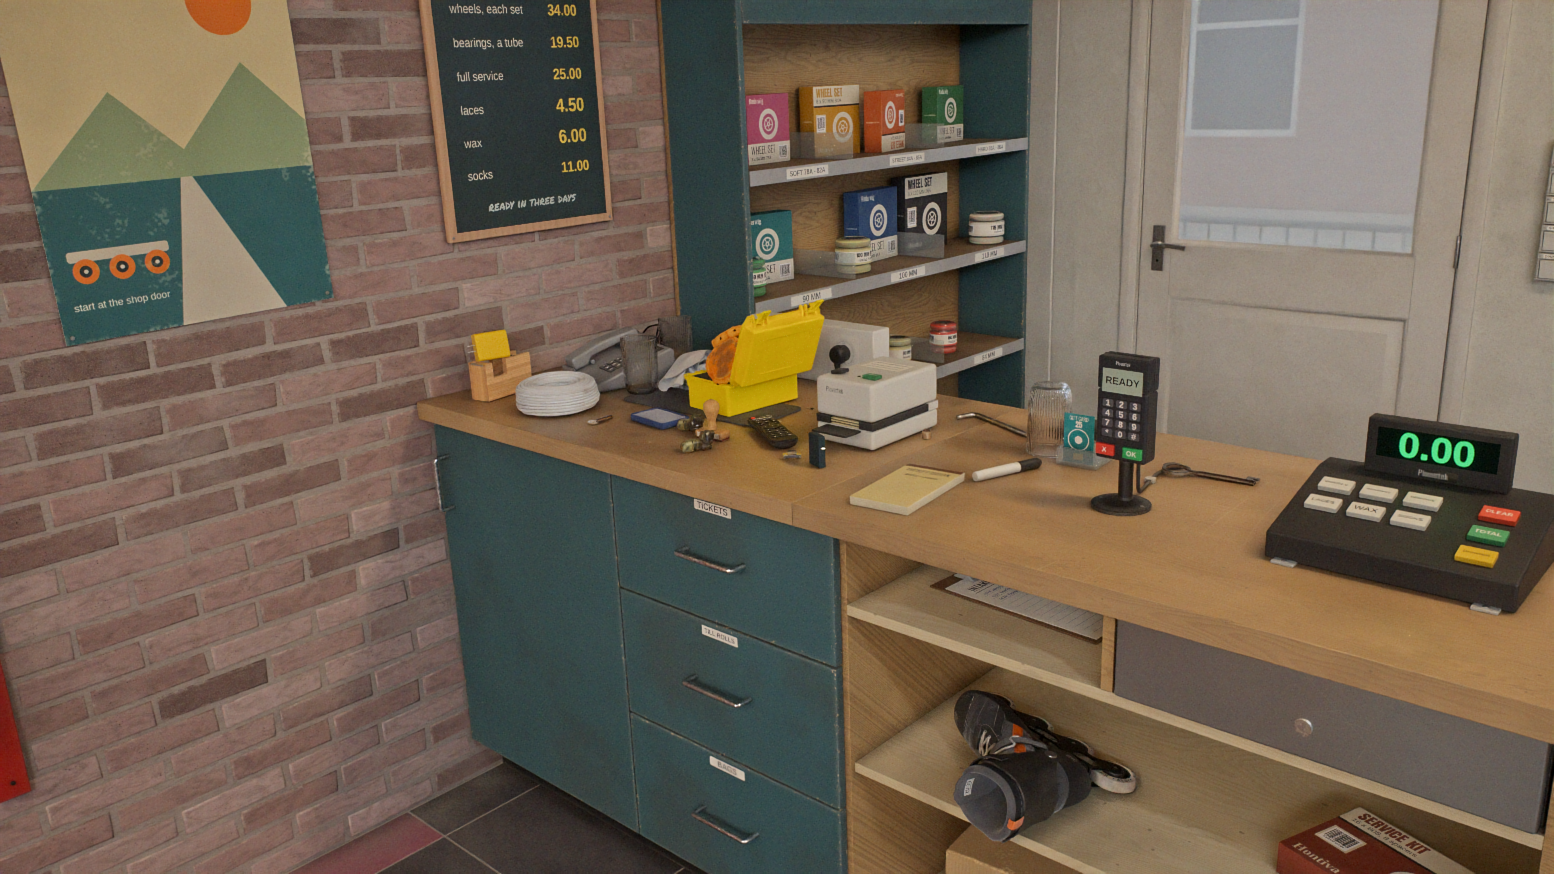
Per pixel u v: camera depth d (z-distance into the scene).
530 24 2.699
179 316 2.261
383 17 2.468
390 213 2.545
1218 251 3.881
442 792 2.895
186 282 2.260
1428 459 1.665
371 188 2.506
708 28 2.875
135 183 2.168
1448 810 1.401
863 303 3.744
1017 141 3.764
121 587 2.270
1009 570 1.680
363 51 2.445
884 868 2.196
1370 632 1.433
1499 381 3.427
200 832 2.463
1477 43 3.275
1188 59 3.817
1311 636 1.429
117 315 2.182
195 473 2.335
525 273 2.825
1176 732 2.124
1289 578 1.588
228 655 2.442
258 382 2.399
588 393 2.511
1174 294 4.014
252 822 2.540
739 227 2.959
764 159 3.201
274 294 2.386
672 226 3.119
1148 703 1.621
